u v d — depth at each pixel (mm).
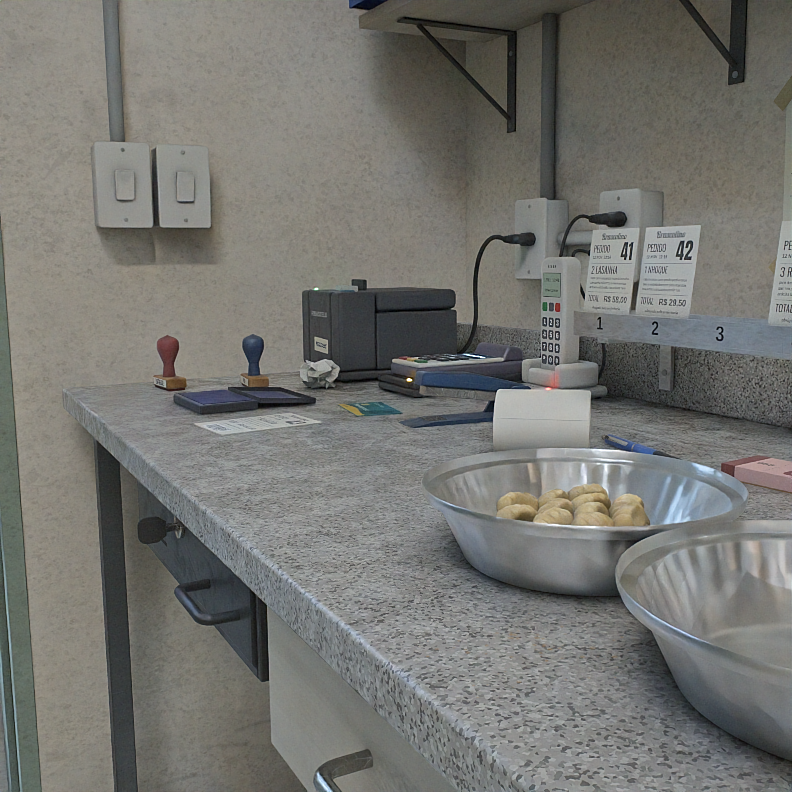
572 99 1321
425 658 407
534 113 1403
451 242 1592
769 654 404
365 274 1524
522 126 1433
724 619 431
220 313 1418
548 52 1331
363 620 451
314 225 1471
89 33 1282
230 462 803
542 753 329
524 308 1465
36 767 1370
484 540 488
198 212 1338
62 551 1353
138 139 1330
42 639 1355
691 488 568
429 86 1535
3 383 1283
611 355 1154
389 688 402
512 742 336
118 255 1337
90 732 1405
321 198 1471
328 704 551
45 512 1335
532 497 551
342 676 449
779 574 442
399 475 748
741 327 842
